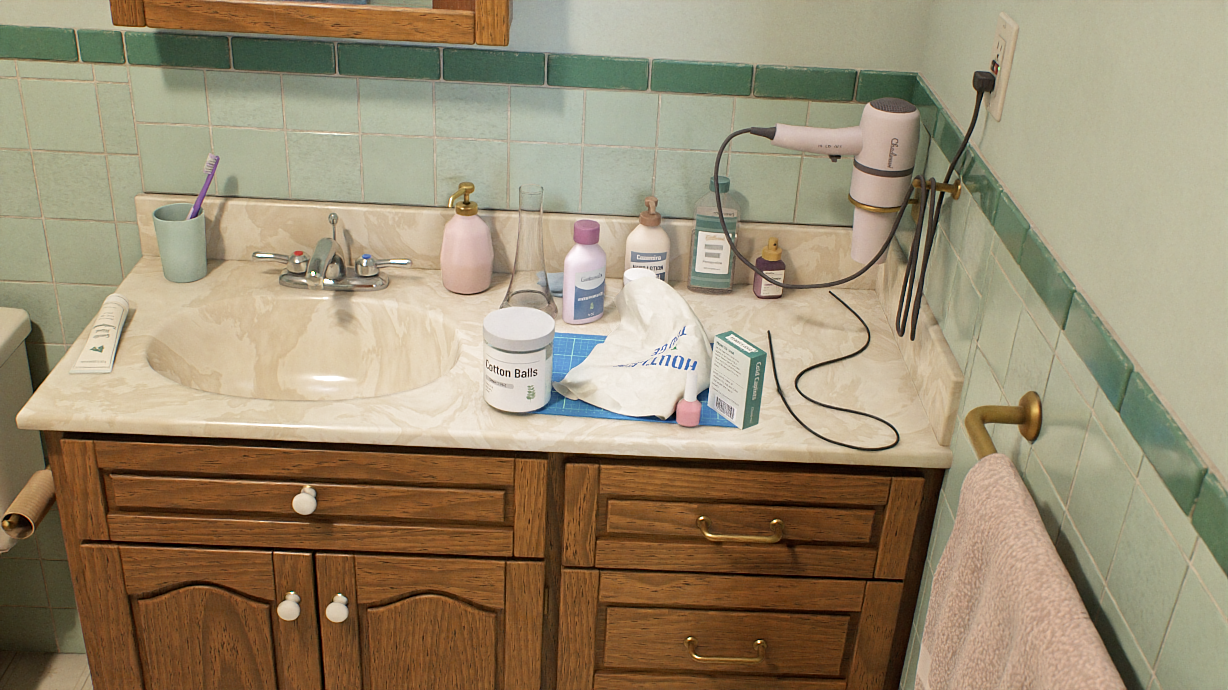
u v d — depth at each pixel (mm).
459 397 1640
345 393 1878
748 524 1643
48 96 1850
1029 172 1373
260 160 1899
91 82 1842
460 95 1854
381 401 1621
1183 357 1003
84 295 2005
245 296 1858
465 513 1632
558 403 1635
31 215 1939
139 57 1820
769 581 1685
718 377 1615
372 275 1893
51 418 1548
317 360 1889
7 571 2265
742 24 1814
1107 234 1160
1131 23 1129
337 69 1835
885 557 1667
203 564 1666
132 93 1849
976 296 1514
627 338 1799
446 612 1710
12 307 1983
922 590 1689
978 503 1173
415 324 1858
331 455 1586
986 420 1294
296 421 1567
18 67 1830
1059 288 1239
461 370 1702
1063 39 1291
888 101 1713
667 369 1661
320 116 1867
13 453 1975
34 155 1893
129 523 1634
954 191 1604
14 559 2252
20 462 2002
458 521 1649
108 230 1952
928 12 1807
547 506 1651
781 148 1895
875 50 1833
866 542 1659
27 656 2347
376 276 1900
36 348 2050
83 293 2003
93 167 1903
